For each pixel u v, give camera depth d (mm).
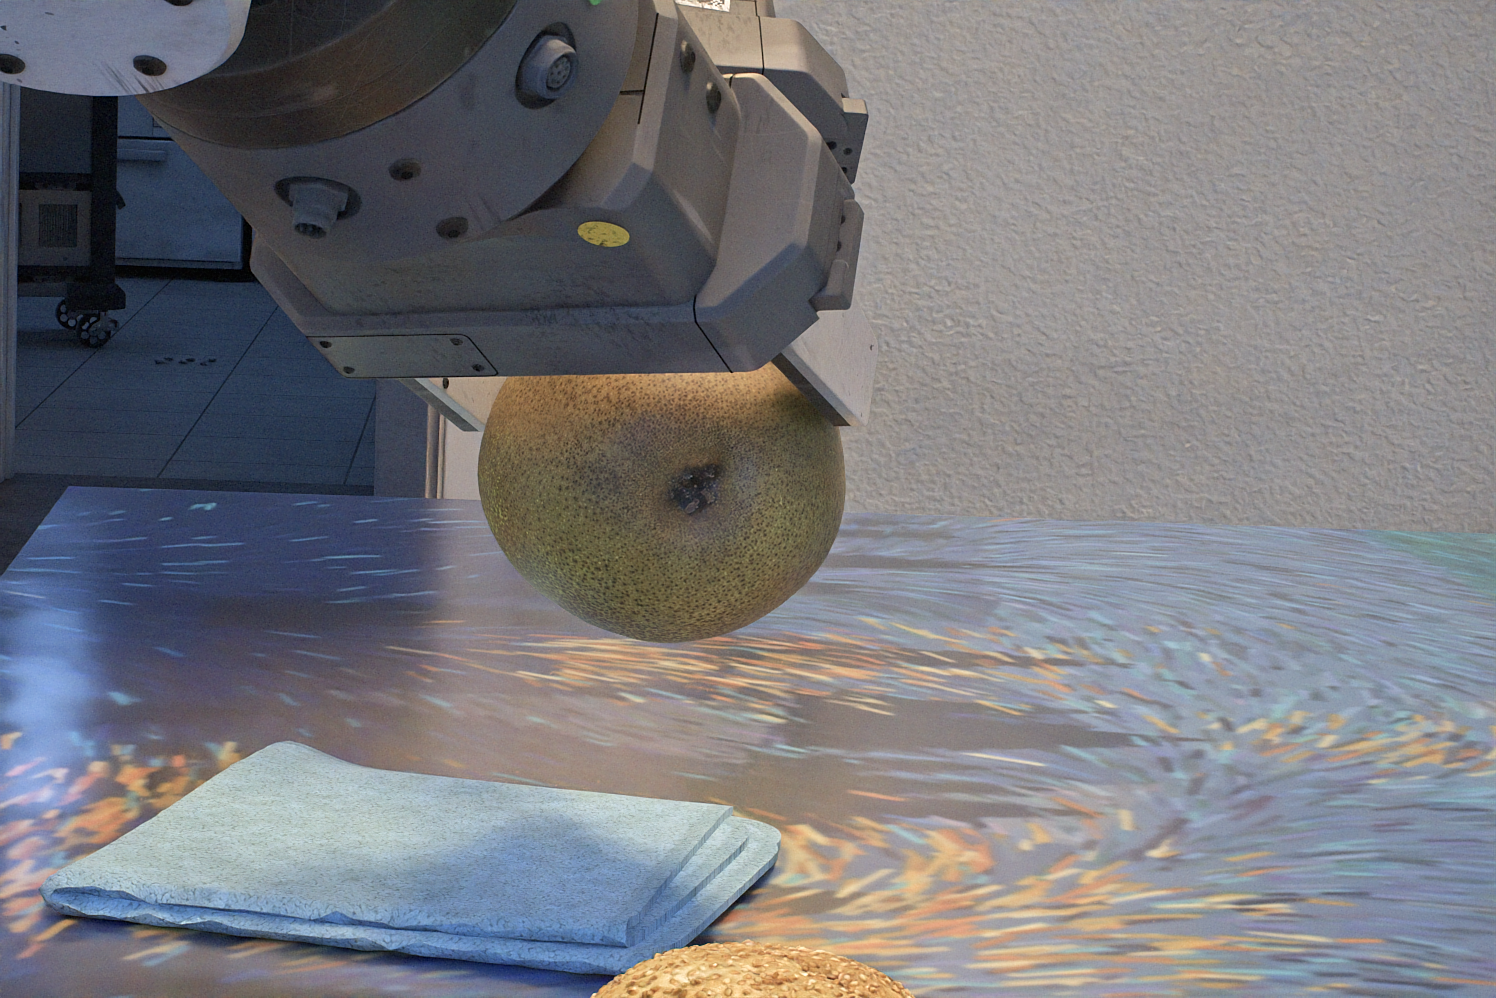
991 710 1074
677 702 1065
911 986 786
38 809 905
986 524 1420
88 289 7738
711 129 704
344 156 631
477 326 721
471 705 1048
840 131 915
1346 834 941
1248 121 3097
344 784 907
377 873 824
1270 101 3096
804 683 1100
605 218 677
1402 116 3104
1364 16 3089
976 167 3091
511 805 894
